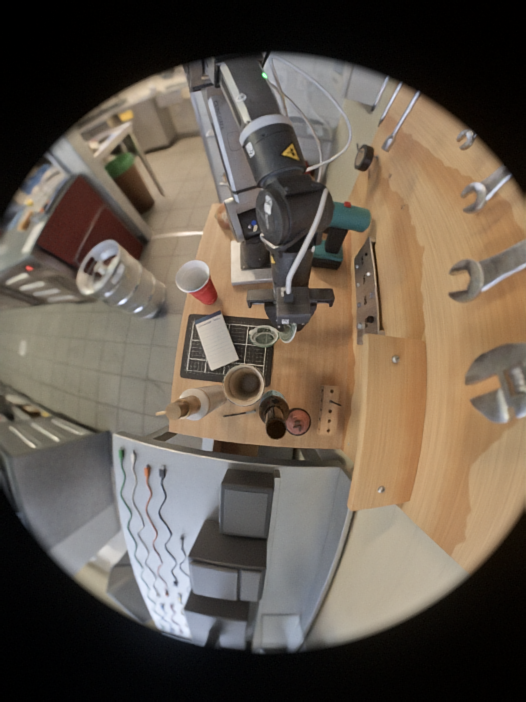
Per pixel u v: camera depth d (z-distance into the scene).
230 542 0.305
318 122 0.506
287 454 1.024
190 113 1.391
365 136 0.317
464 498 0.092
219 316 0.428
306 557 0.353
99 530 0.855
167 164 1.669
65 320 1.366
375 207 0.291
